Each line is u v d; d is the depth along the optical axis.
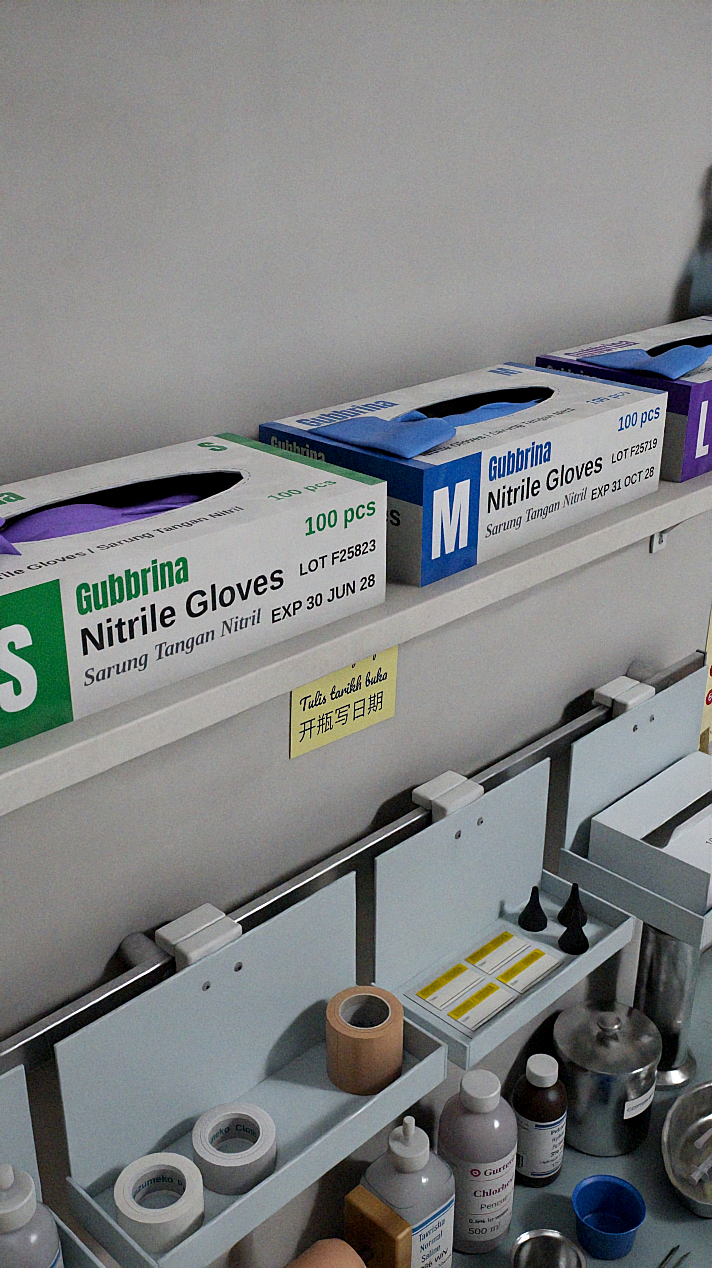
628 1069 1.194
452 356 0.873
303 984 0.862
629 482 0.798
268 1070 0.863
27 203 0.615
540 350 0.942
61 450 0.670
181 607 0.559
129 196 0.654
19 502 0.596
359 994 0.866
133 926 0.816
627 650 1.172
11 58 0.587
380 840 0.913
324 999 0.885
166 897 0.830
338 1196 1.095
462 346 0.877
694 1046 1.379
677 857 1.016
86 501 0.656
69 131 0.619
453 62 0.790
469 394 0.795
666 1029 1.299
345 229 0.767
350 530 0.621
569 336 0.962
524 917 1.011
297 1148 0.807
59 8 0.597
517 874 1.026
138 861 0.801
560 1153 1.197
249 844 0.873
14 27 0.584
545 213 0.898
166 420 0.714
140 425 0.702
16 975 0.757
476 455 0.675
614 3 0.884
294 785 0.888
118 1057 0.751
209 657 0.580
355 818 0.951
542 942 0.997
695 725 1.181
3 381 0.634
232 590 0.578
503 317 0.899
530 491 0.721
